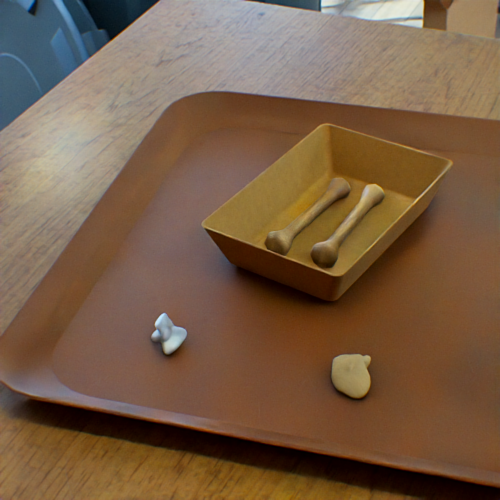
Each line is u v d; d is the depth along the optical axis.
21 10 1.718
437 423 0.604
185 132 0.858
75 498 0.575
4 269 0.736
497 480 0.565
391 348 0.654
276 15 1.032
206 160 0.829
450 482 0.573
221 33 1.006
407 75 0.927
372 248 0.682
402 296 0.692
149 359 0.655
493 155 0.817
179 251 0.740
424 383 0.629
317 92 0.911
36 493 0.579
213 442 0.603
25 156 0.850
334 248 0.701
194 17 1.036
